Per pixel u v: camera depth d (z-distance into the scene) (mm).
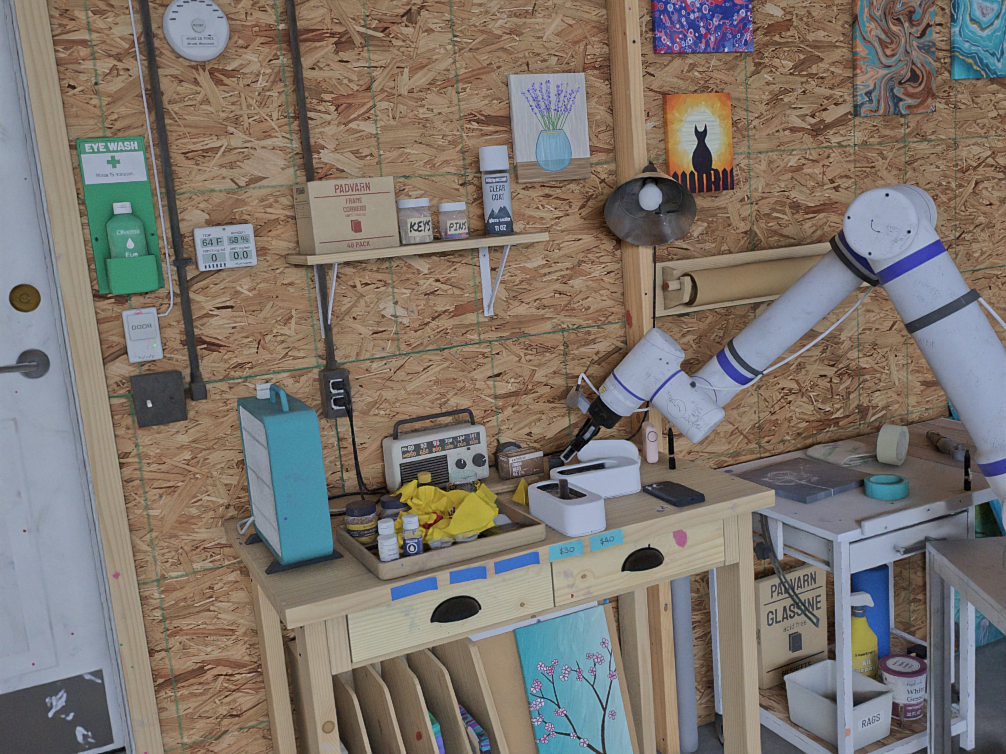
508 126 2400
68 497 2189
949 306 1834
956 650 3196
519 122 2390
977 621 3231
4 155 2052
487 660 2475
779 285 2654
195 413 2171
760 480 2534
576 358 2563
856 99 2833
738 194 2715
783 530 2468
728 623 2221
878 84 2852
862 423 3018
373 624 1798
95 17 1990
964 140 3050
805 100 2771
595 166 2515
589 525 1931
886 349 3022
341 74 2213
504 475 2351
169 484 2167
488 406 2473
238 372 2200
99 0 1989
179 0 2023
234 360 2193
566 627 2549
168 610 2201
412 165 2310
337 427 2314
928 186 3011
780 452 2895
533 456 2350
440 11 2292
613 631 2622
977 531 3219
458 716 2128
